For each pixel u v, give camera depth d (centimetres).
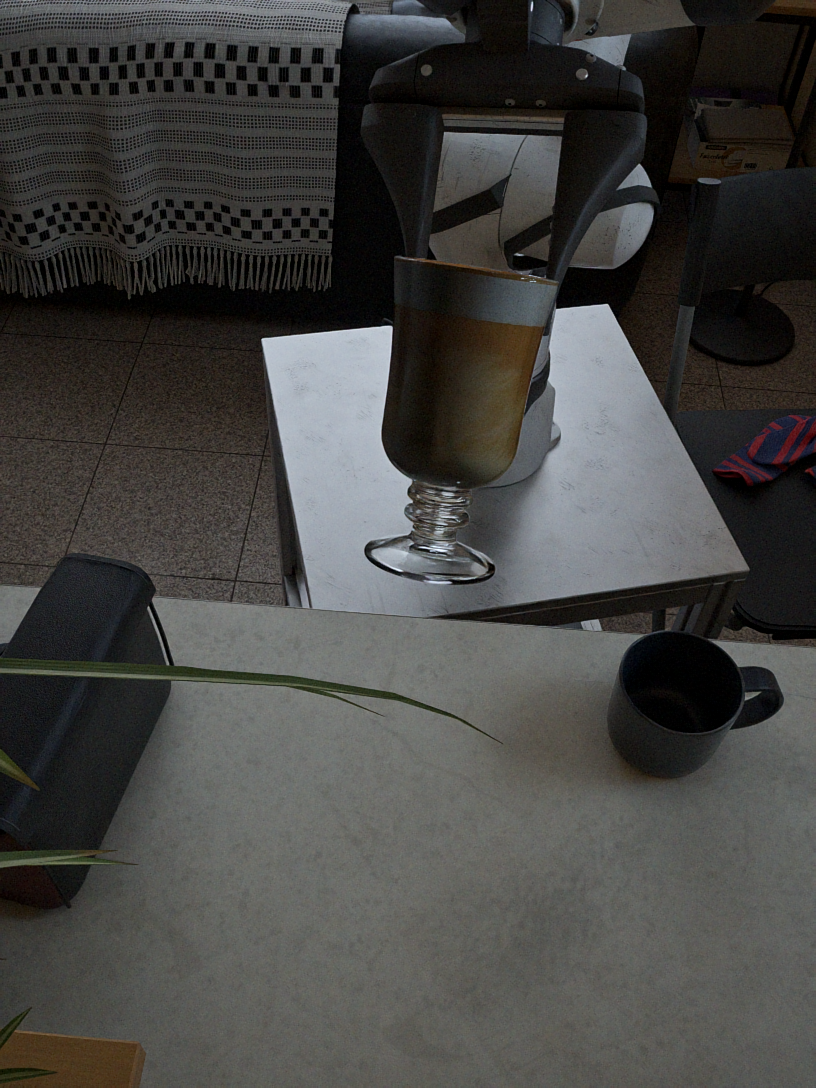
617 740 77.1
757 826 75.3
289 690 81.2
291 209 199.2
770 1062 65.0
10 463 199.2
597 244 93.7
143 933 68.7
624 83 49.9
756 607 126.0
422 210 51.3
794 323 237.1
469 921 70.1
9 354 219.5
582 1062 64.6
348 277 212.6
